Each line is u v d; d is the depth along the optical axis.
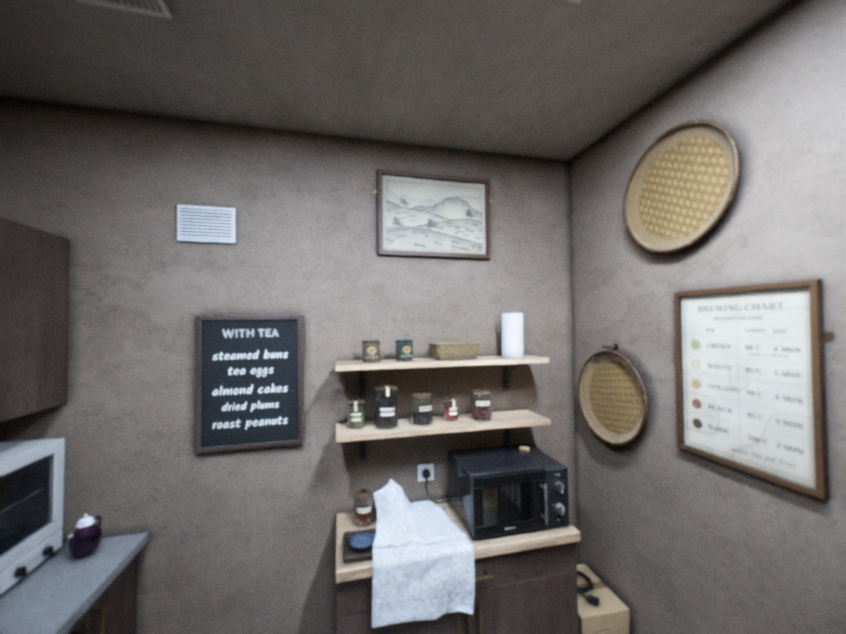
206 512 1.655
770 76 1.159
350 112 1.635
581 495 2.057
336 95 1.516
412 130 1.790
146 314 1.619
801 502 1.089
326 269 1.805
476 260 1.995
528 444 1.955
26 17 1.140
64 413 1.540
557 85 1.471
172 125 1.662
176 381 1.639
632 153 1.688
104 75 1.393
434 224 1.933
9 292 1.273
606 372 1.830
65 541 1.531
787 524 1.123
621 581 1.775
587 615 1.657
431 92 1.503
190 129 1.678
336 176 1.828
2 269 1.248
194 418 1.653
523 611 1.559
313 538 1.760
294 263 1.770
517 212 2.061
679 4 1.113
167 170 1.652
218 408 1.655
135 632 1.570
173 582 1.619
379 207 1.850
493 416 1.891
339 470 1.796
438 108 1.613
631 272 1.696
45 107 1.552
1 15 1.133
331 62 1.329
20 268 1.317
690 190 1.404
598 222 1.907
